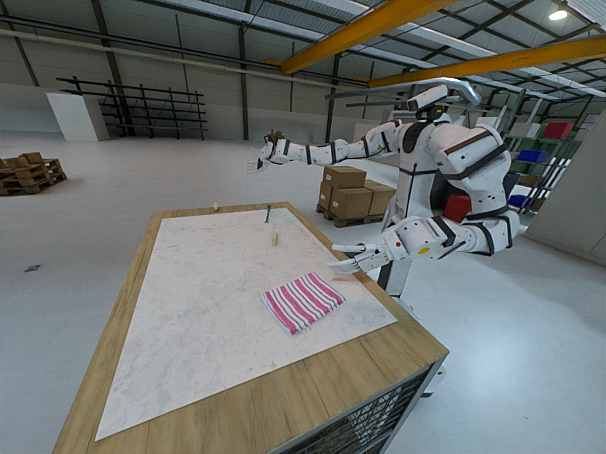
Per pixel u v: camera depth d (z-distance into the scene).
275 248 0.959
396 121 0.971
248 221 1.192
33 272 2.095
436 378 1.206
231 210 1.323
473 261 2.859
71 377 1.310
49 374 1.316
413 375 0.544
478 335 1.798
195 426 0.394
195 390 0.443
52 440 1.059
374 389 0.471
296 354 0.527
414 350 0.562
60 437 0.369
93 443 0.365
